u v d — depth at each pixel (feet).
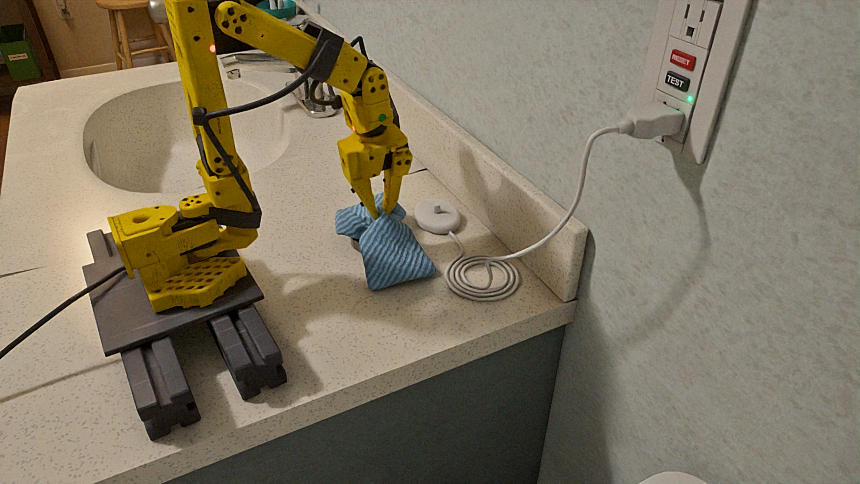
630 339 1.819
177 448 1.550
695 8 1.269
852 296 1.159
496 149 2.225
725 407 1.542
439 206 2.344
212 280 1.766
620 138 1.616
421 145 2.688
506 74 2.027
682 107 1.371
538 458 2.572
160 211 1.738
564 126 1.821
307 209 2.454
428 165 2.680
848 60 1.049
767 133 1.225
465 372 1.984
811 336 1.263
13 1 9.809
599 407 2.080
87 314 1.956
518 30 1.897
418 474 2.194
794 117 1.165
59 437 1.577
